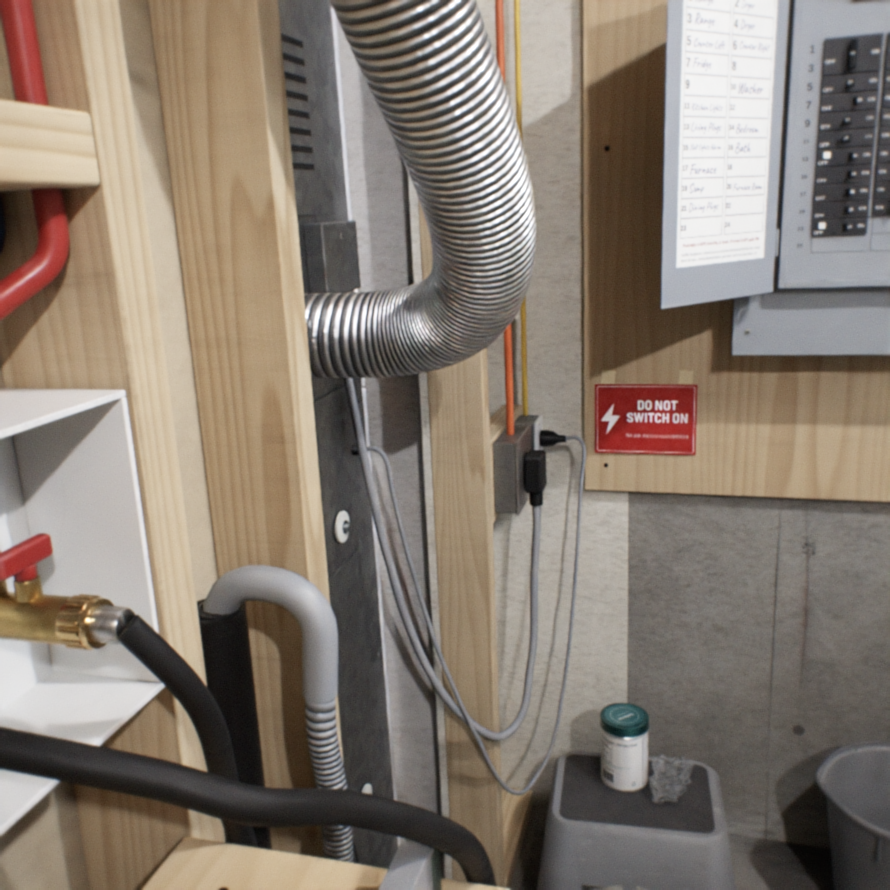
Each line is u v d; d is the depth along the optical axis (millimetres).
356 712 1426
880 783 1644
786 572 1634
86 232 497
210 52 666
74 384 526
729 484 1602
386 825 455
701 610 1697
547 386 1664
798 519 1604
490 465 1430
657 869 1489
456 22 649
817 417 1532
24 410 466
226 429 746
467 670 1500
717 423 1580
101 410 516
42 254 484
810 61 1317
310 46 1209
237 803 393
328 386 1303
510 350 1447
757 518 1623
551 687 1825
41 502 545
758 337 1434
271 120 673
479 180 738
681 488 1627
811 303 1400
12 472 539
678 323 1553
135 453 527
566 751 1854
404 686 1588
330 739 684
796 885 1663
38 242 486
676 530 1669
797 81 1328
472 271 829
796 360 1517
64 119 457
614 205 1531
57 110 452
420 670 1570
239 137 677
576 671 1800
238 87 667
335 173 1314
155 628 548
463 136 704
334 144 1309
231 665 683
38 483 542
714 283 1293
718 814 1529
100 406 515
